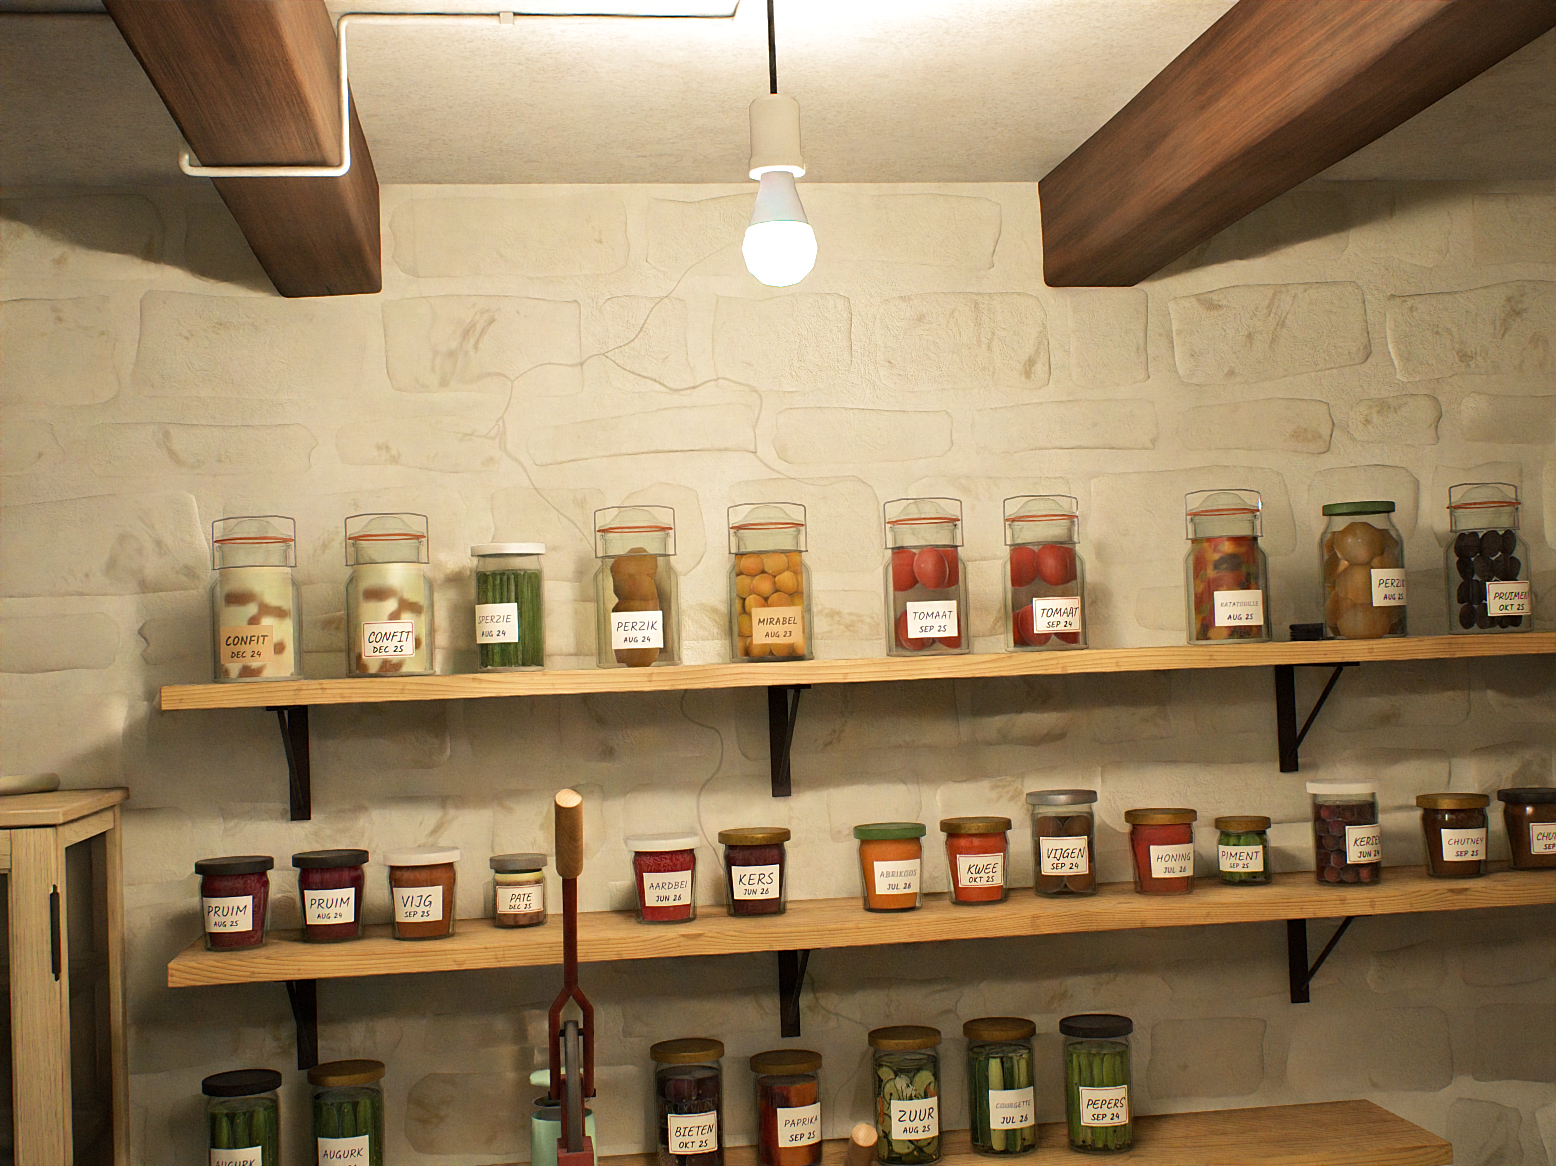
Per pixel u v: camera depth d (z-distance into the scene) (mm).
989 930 2183
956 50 1915
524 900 2222
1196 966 2462
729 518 2403
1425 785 2514
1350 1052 2485
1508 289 2559
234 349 2325
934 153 2313
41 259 2299
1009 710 2440
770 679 2160
